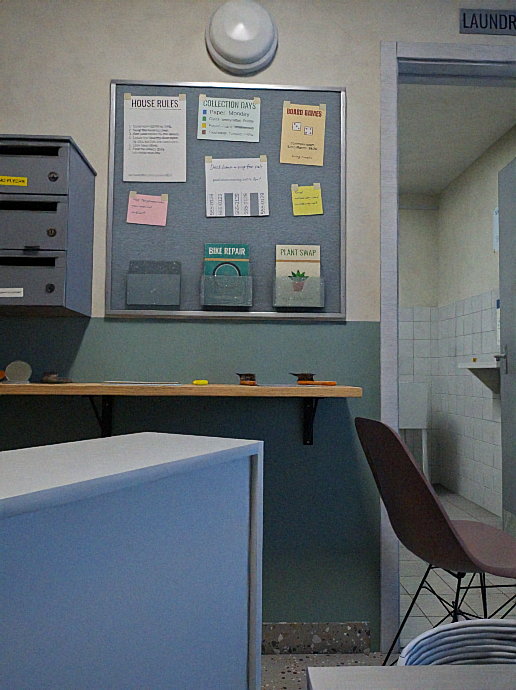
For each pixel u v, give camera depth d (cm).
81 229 167.0
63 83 183.4
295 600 177.6
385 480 148.0
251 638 119.2
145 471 87.6
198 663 102.6
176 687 96.6
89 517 79.3
